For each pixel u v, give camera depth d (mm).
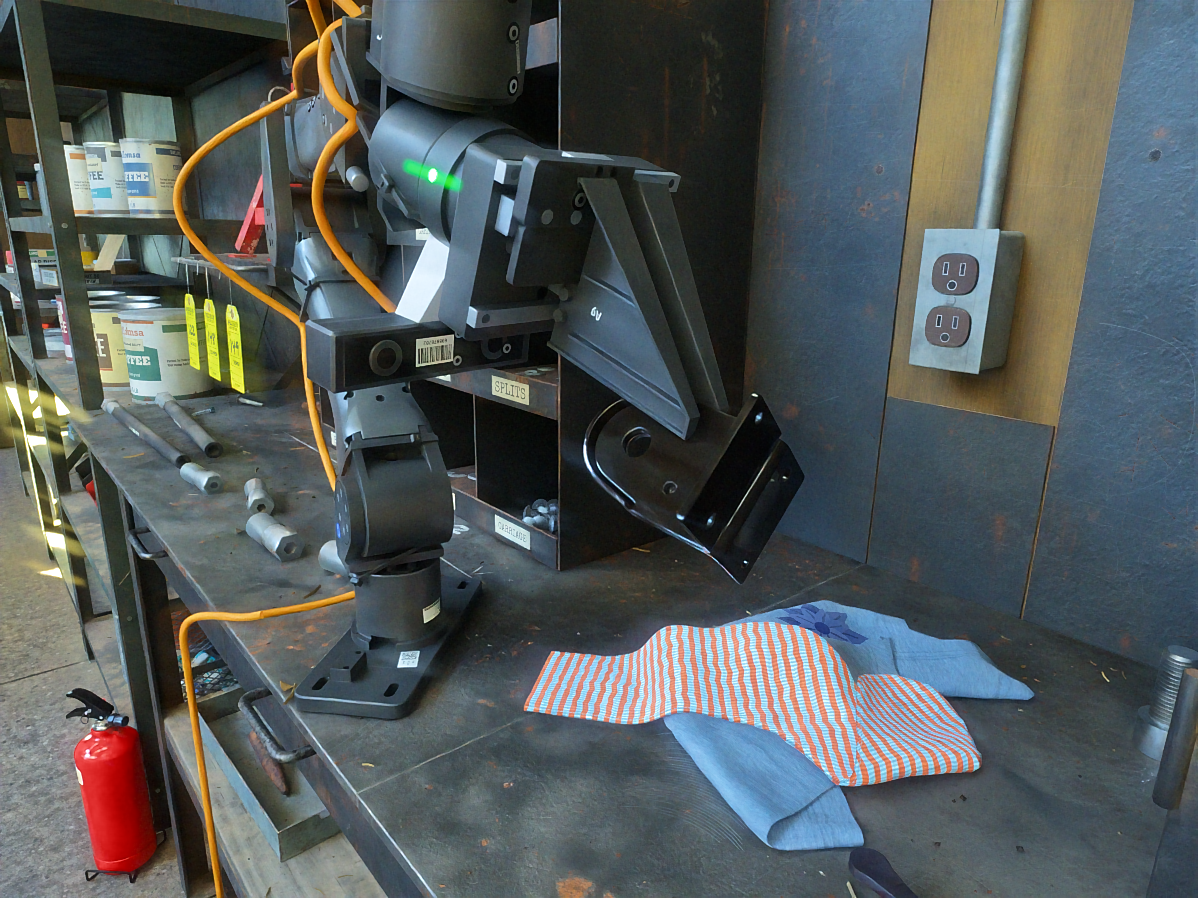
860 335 699
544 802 418
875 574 708
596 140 624
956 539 661
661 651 521
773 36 717
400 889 567
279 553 711
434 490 513
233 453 1056
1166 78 502
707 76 685
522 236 285
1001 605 641
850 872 375
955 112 608
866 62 653
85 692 1490
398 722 484
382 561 533
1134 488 553
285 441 1120
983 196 584
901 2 623
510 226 283
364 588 539
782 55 713
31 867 1566
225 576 683
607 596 657
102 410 1291
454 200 329
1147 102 511
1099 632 587
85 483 2046
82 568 2270
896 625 582
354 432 517
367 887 1040
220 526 797
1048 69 554
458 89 324
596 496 710
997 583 640
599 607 637
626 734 476
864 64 655
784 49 711
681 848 388
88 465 2169
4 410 4449
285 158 591
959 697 520
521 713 495
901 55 630
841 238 698
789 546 769
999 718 498
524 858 381
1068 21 540
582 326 319
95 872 1524
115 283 2320
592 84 610
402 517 502
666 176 334
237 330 1095
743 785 416
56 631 2477
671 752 460
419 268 382
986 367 588
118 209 1540
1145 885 370
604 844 390
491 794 424
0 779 1813
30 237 4354
